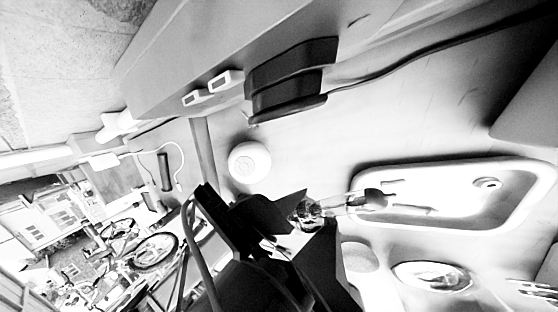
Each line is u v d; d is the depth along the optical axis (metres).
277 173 0.286
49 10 0.057
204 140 0.377
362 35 0.074
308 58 0.064
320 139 0.222
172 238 1.042
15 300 1.676
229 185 0.374
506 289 0.184
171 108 0.111
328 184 0.244
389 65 0.158
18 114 0.130
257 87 0.078
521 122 0.116
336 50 0.067
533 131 0.109
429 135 0.164
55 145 0.291
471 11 0.123
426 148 0.169
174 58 0.071
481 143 0.148
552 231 0.148
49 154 0.260
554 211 0.143
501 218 0.154
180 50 0.067
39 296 2.087
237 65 0.067
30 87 0.099
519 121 0.117
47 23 0.062
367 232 0.244
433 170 0.162
